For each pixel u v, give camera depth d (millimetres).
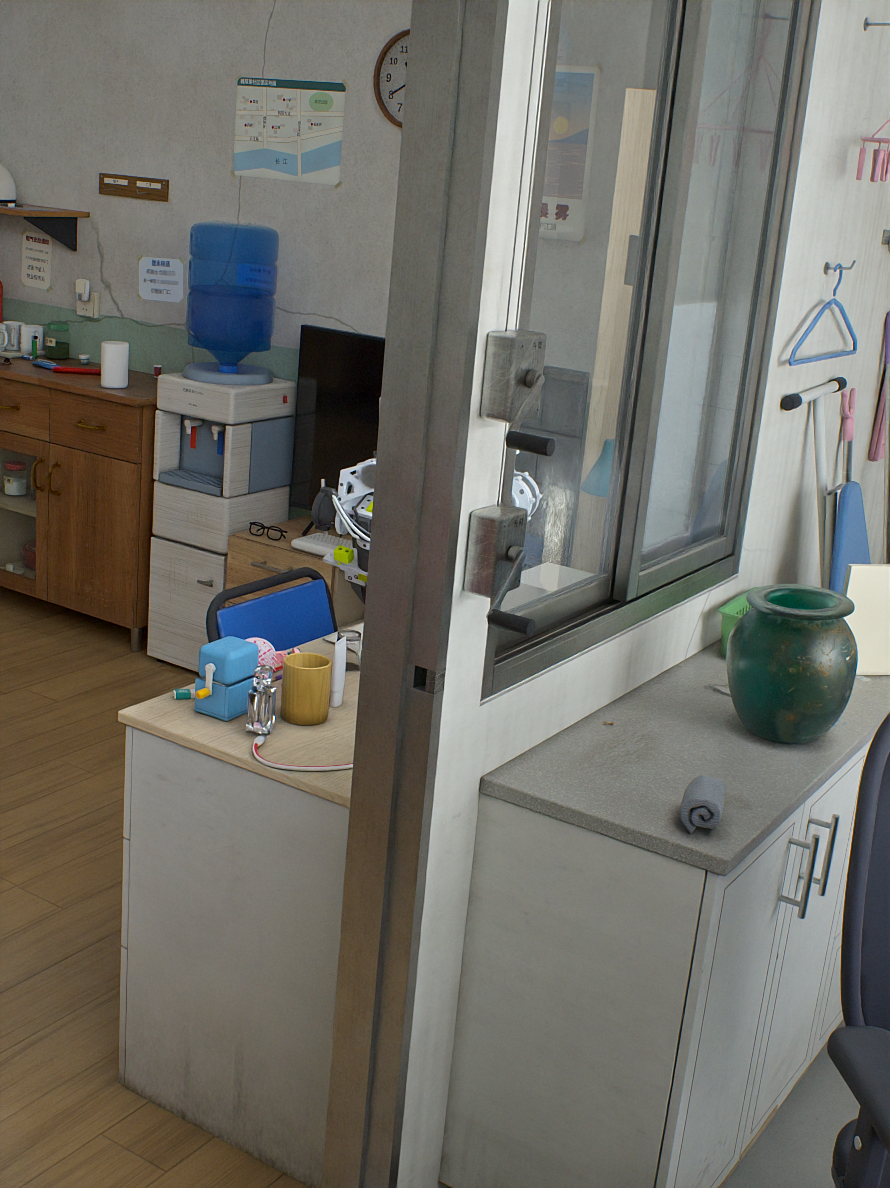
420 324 1790
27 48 4953
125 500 4575
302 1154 2373
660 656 2560
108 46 4755
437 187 1739
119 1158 2404
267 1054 2370
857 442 3295
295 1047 2331
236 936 2354
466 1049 2192
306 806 2214
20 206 4813
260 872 2295
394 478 1872
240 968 2364
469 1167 2236
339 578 4191
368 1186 2152
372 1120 2120
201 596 4511
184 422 4541
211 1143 2464
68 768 3860
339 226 4400
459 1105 2222
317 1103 2330
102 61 4781
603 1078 2065
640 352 2287
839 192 2808
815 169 2666
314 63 4333
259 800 2265
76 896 3222
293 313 4559
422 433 1821
